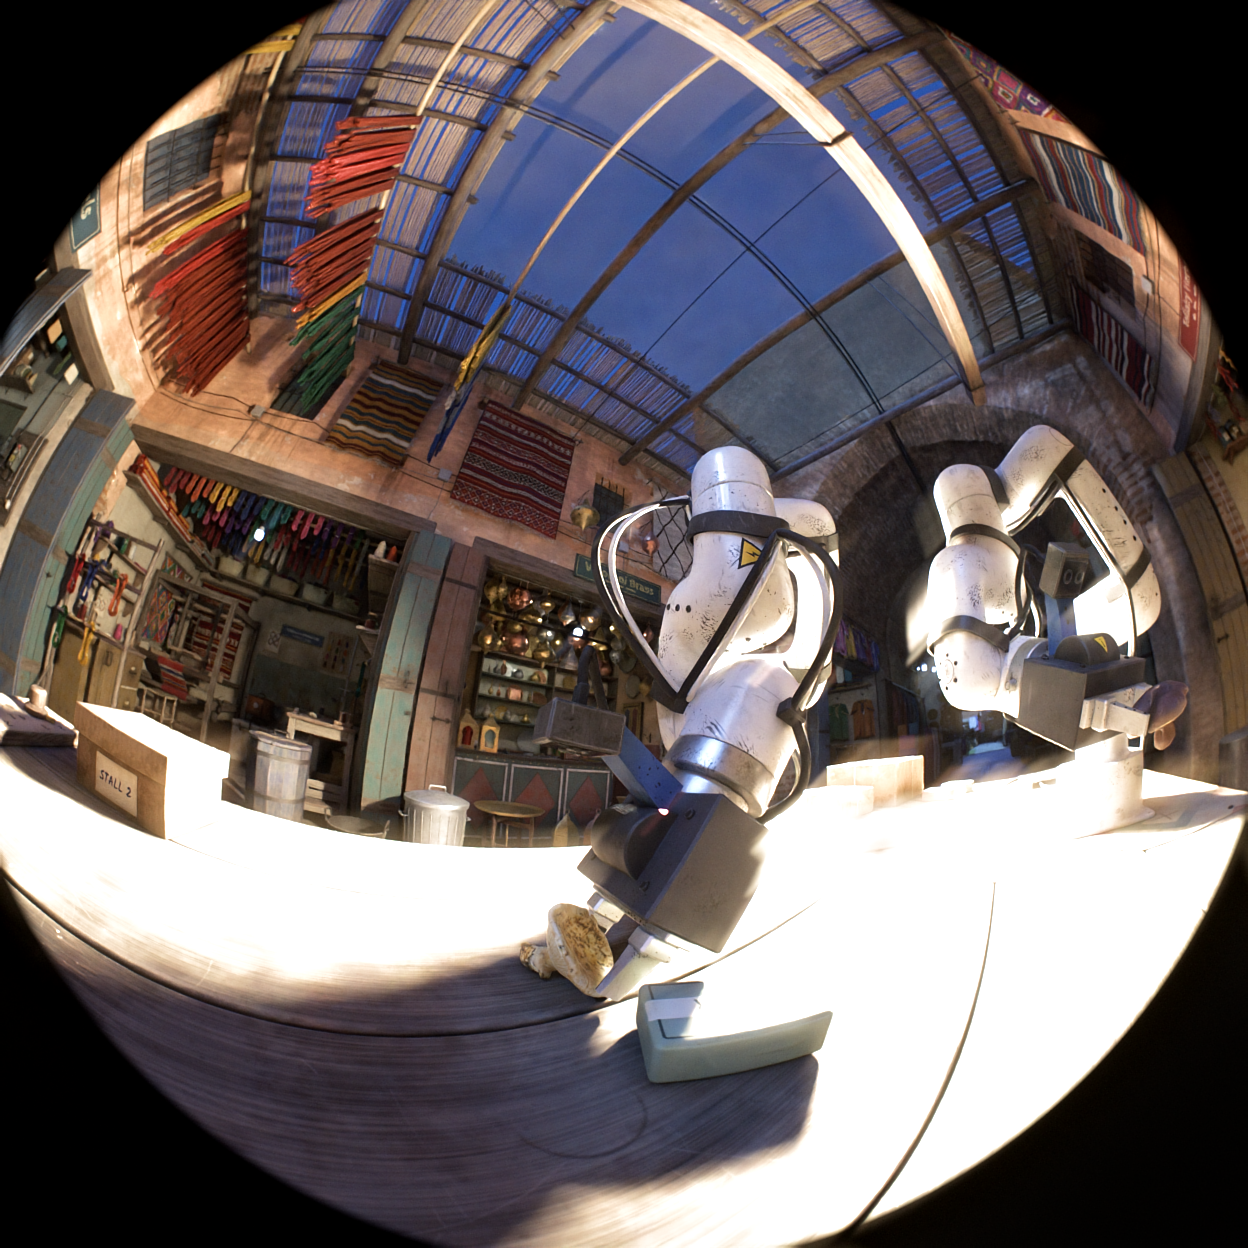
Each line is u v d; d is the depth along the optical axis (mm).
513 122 977
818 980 122
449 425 2435
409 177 1217
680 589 314
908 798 662
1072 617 148
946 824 377
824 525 365
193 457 1516
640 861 163
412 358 2951
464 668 2596
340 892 177
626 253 1935
